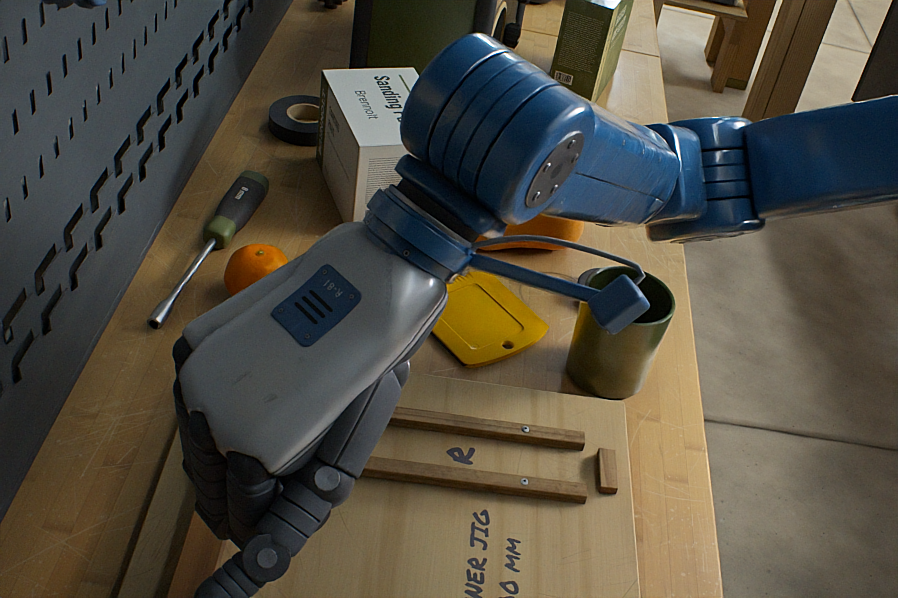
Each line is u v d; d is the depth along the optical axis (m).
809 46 2.927
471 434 0.823
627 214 0.755
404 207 0.526
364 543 0.725
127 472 0.750
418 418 0.815
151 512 0.707
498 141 0.509
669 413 0.919
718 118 0.897
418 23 1.139
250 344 0.514
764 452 2.275
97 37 0.720
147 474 0.753
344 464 0.512
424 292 0.527
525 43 1.443
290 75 1.245
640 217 0.796
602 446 0.846
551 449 0.832
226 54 1.096
